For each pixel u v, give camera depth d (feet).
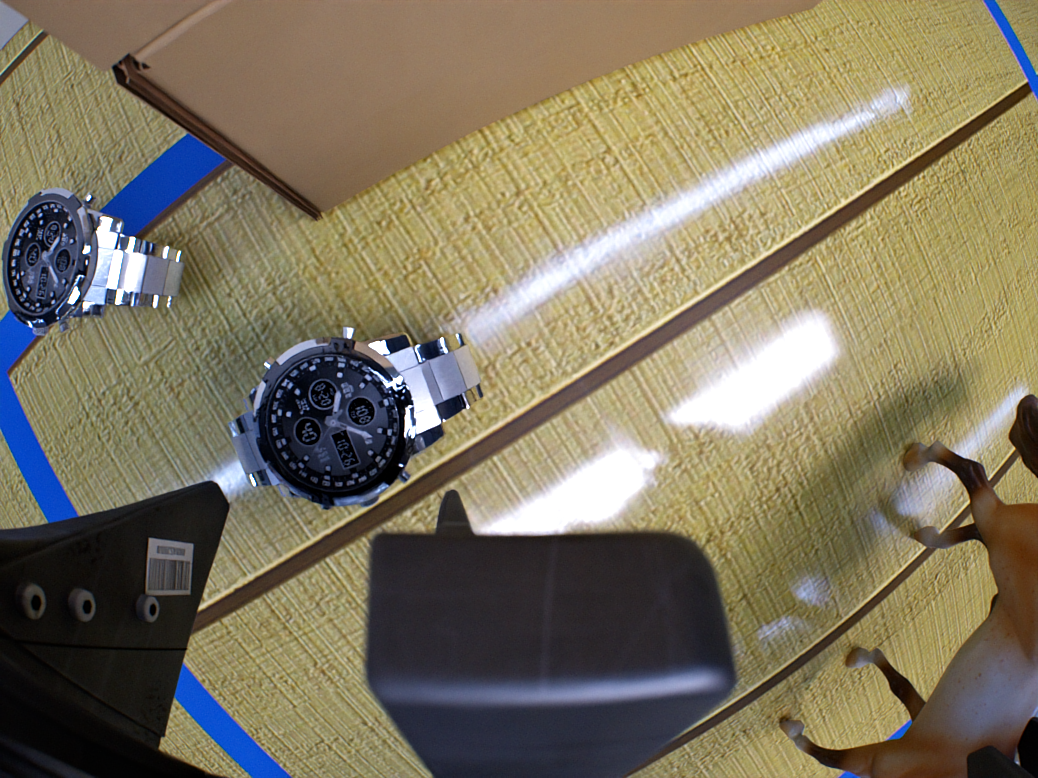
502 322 0.669
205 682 0.690
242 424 0.516
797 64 0.660
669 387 0.695
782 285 0.694
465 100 0.504
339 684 0.706
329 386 0.500
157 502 0.363
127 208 0.606
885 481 0.745
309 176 0.479
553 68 0.526
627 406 0.693
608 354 0.684
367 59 0.330
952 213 0.708
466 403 0.547
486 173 0.647
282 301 0.643
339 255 0.643
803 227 0.688
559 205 0.658
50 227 0.450
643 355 0.688
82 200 0.454
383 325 0.657
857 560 0.757
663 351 0.690
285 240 0.635
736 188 0.674
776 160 0.674
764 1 0.537
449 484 0.686
